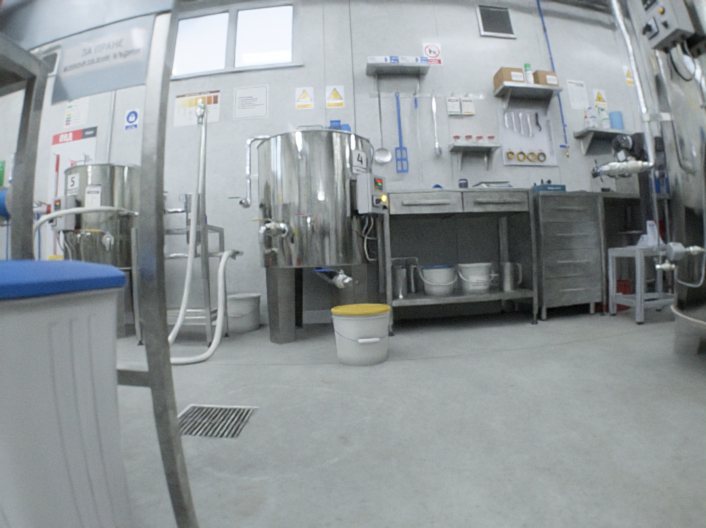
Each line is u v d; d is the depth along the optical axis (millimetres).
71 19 512
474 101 2905
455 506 607
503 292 2328
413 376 1449
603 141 2910
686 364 1093
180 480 503
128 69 514
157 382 506
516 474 685
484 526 534
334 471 772
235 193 2868
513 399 1107
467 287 2407
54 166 2852
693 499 426
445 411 1077
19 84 482
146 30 516
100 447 354
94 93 513
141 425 969
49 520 246
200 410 1124
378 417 1071
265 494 676
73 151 2857
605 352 1455
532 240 2271
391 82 2902
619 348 1477
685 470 518
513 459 748
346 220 2112
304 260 2053
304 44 2905
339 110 2892
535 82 2746
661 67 1041
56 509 256
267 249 2172
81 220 2123
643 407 859
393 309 2850
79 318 341
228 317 2530
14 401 240
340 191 2101
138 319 2047
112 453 376
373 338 1622
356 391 1312
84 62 514
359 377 1475
